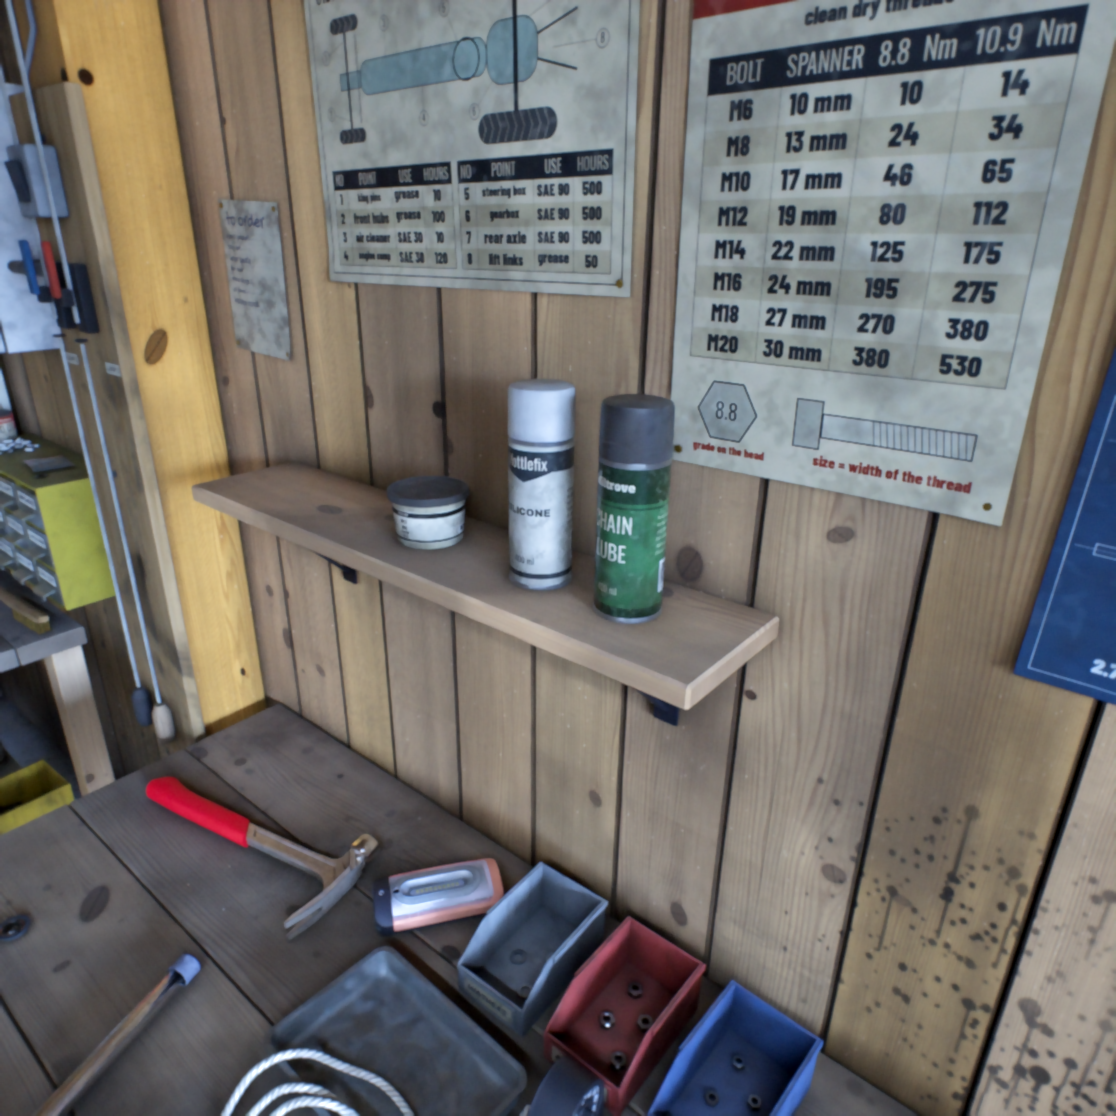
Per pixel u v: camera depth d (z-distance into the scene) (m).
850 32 0.570
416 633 1.150
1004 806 0.670
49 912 1.036
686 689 0.633
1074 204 0.519
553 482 0.753
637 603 0.723
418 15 0.814
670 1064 0.859
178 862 1.120
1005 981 0.720
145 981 0.944
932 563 0.649
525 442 0.740
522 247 0.818
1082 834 0.635
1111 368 0.532
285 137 1.013
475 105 0.801
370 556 0.870
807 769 0.786
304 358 1.129
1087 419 0.552
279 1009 0.913
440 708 1.167
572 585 0.807
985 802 0.680
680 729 0.877
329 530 0.942
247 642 1.468
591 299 0.785
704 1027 0.824
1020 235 0.542
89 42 1.042
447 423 0.974
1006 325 0.563
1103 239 0.517
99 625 2.070
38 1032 0.883
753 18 0.610
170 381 1.236
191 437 1.285
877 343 0.621
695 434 0.752
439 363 0.952
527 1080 0.841
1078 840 0.639
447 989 0.939
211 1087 0.830
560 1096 0.743
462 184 0.842
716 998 0.933
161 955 0.978
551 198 0.777
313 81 0.945
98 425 1.199
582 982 0.884
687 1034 0.891
